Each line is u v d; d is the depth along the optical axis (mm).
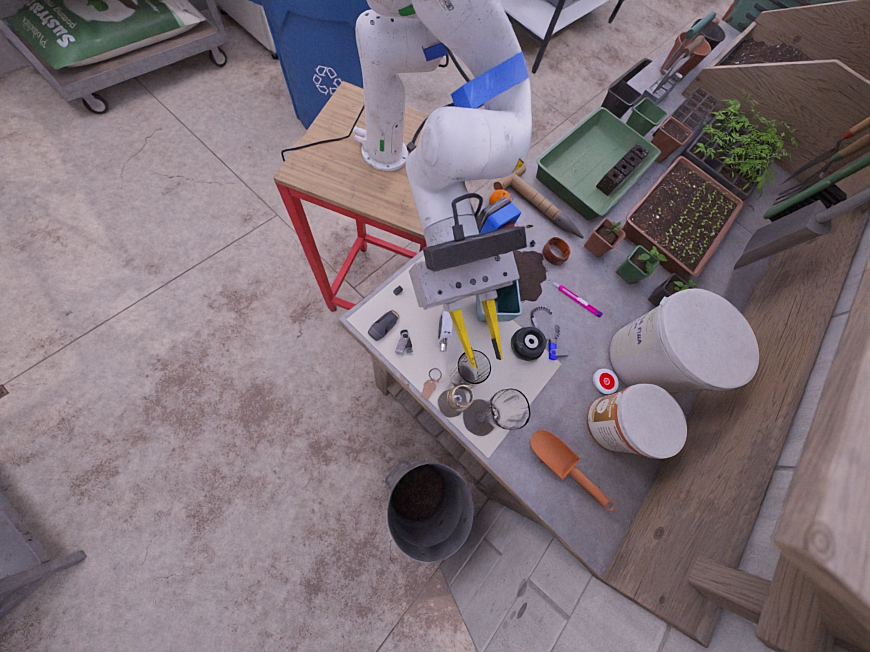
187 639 1124
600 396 738
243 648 1140
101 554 1163
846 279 730
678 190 959
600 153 1017
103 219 1581
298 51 1503
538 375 727
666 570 524
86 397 1318
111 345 1398
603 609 600
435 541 1066
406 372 680
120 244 1553
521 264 816
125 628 1108
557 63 2641
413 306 735
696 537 525
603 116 1029
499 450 660
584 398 730
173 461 1293
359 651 1189
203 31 1859
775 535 180
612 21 3010
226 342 1480
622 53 2852
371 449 1427
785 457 542
